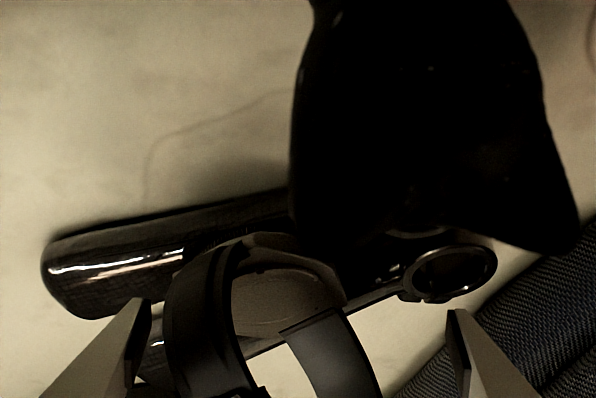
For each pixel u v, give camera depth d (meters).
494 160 0.122
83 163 0.271
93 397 0.217
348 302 0.316
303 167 0.118
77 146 0.265
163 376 0.333
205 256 0.259
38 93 0.248
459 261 0.323
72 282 0.285
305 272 0.273
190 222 0.284
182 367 0.240
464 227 0.132
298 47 0.249
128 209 0.289
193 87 0.255
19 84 0.245
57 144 0.264
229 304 0.243
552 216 0.127
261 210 0.282
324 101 0.119
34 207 0.282
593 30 0.260
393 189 0.118
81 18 0.232
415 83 0.116
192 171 0.280
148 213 0.292
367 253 0.315
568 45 0.263
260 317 0.287
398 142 0.117
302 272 0.272
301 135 0.120
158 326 0.327
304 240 0.116
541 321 0.325
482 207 0.127
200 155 0.276
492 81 0.119
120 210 0.289
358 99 0.117
